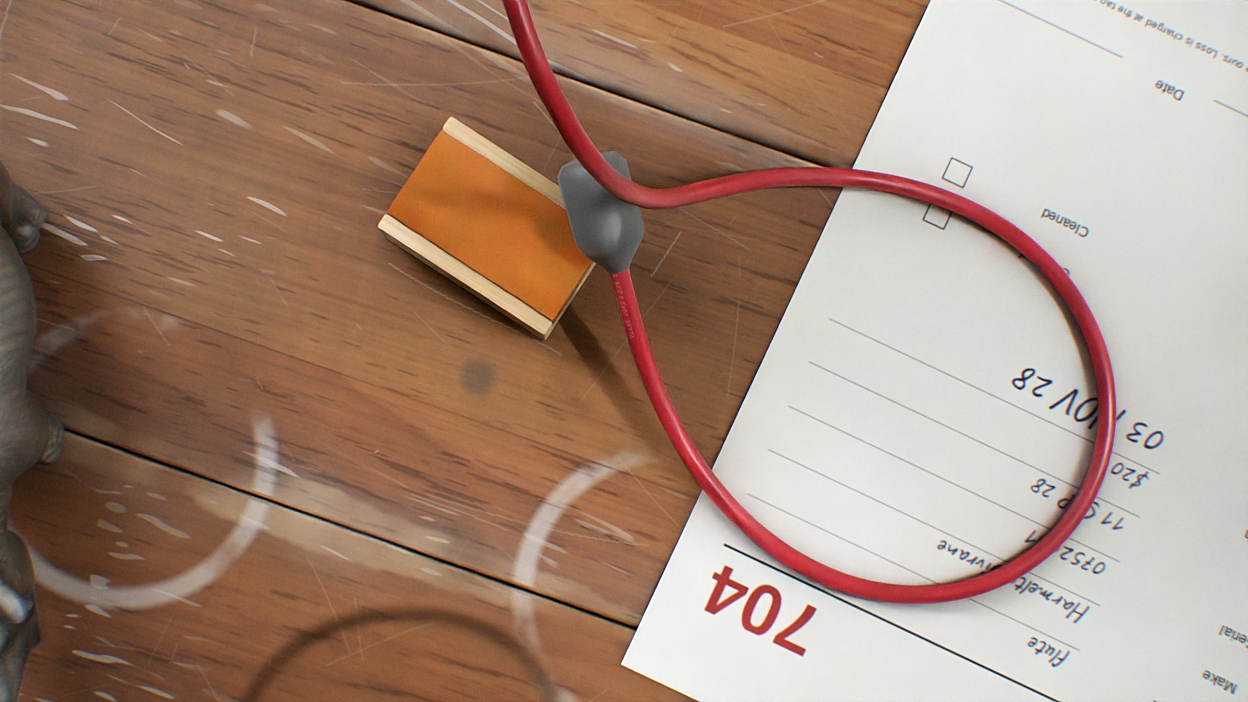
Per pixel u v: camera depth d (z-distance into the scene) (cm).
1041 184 59.1
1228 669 58.3
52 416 57.8
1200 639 58.4
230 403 58.3
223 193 58.7
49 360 58.3
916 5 59.5
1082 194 59.1
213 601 58.0
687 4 59.3
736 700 58.0
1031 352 58.8
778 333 58.7
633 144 59.0
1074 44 59.4
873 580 58.3
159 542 58.0
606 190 55.1
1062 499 58.5
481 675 58.0
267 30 59.0
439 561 58.2
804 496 58.4
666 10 59.3
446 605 58.1
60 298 58.4
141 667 57.8
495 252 56.8
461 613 58.1
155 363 58.4
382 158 58.9
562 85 59.1
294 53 59.0
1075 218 59.1
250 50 59.0
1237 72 59.5
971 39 59.4
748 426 58.5
